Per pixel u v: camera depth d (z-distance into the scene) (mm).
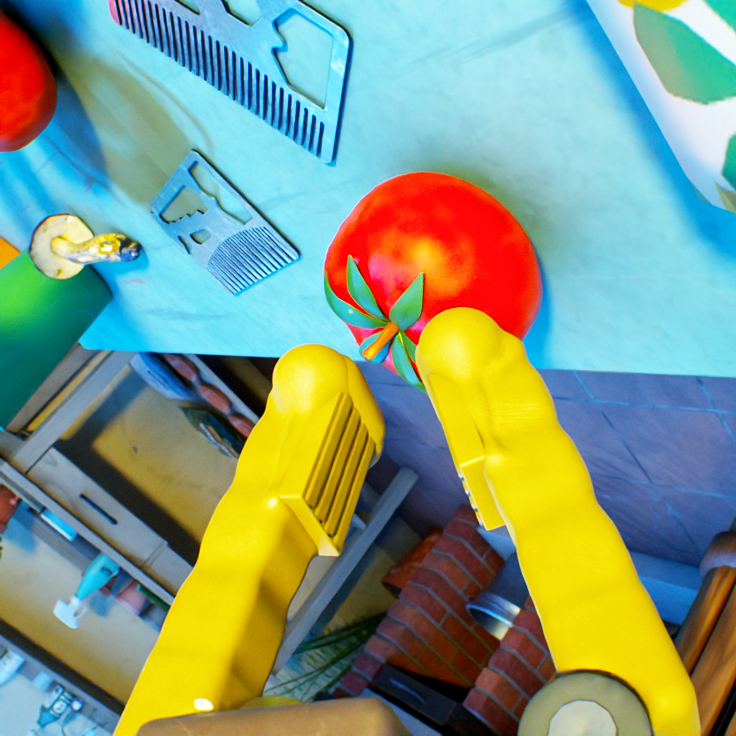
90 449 2704
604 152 170
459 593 2701
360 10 181
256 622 146
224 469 2990
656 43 115
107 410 2735
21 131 286
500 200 204
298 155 245
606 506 2132
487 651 2775
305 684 3210
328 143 227
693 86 115
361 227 191
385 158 220
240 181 281
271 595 153
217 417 2666
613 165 171
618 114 160
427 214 184
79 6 254
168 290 427
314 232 278
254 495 162
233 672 139
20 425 2507
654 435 1711
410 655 2586
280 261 308
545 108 171
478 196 190
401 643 2557
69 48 279
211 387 2459
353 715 82
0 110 275
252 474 168
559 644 118
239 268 339
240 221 307
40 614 2616
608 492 2060
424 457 2697
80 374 2680
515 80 170
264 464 168
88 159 349
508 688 2241
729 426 1521
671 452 1722
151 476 2829
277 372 177
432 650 2639
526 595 2502
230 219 306
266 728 84
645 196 173
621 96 156
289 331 366
